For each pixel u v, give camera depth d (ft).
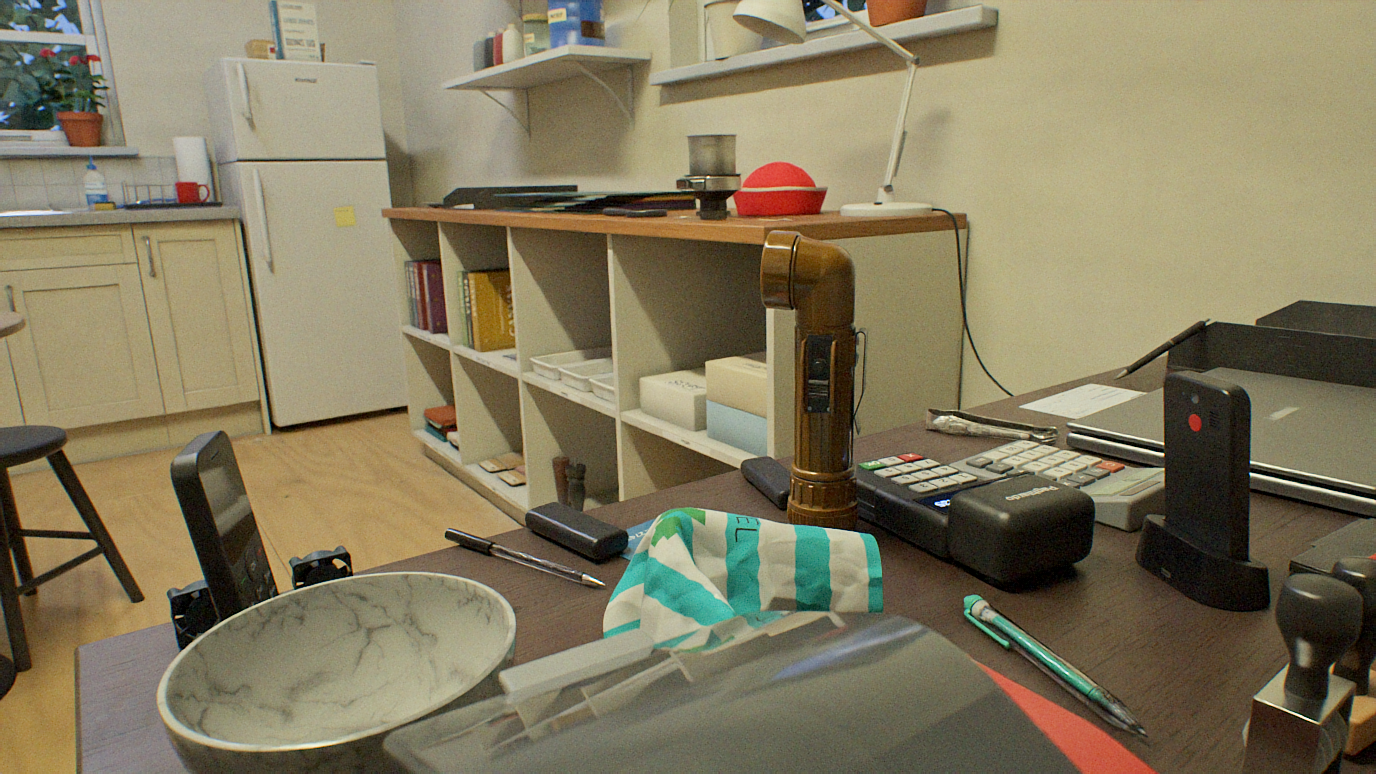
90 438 10.479
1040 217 4.937
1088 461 2.260
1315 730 1.009
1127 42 4.388
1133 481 2.070
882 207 5.091
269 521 8.494
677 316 6.188
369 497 9.085
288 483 9.577
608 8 8.273
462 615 1.305
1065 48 4.658
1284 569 1.741
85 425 10.248
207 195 11.037
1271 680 1.092
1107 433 2.418
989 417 2.870
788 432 4.739
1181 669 1.403
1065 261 4.856
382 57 13.216
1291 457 2.159
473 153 11.533
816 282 1.770
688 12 7.618
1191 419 1.634
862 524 2.016
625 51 7.636
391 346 12.028
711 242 6.243
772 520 2.053
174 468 1.265
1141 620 1.558
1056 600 1.638
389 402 12.157
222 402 11.061
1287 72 3.845
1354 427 2.392
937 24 5.101
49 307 9.860
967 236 5.362
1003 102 5.012
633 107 8.180
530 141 10.090
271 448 10.886
